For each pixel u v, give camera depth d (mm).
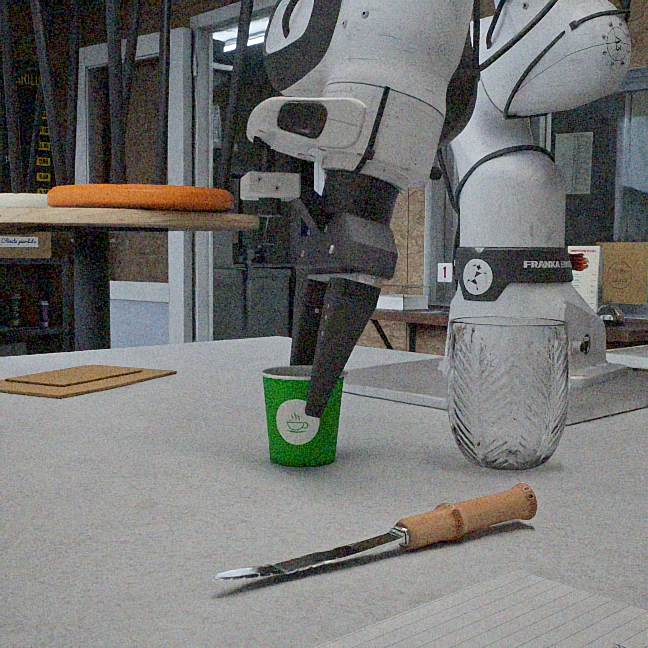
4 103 2884
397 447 683
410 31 598
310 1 651
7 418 782
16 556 434
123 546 450
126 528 479
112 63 1439
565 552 447
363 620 363
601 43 845
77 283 1763
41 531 473
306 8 653
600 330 1010
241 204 5656
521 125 985
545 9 742
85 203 1488
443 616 367
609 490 564
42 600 380
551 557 440
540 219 920
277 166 7293
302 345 665
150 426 754
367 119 596
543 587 400
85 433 723
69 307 4885
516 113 947
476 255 935
